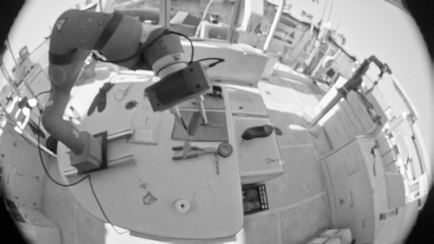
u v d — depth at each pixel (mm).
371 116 830
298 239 763
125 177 380
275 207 990
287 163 1291
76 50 122
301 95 2173
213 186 425
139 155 443
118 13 122
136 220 300
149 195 366
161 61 212
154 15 2230
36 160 435
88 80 1614
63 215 431
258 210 940
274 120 1643
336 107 1431
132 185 371
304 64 2727
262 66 1100
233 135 565
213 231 329
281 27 1514
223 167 473
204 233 321
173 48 214
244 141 866
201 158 482
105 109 532
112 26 124
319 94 2410
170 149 482
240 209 385
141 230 284
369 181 539
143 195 360
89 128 451
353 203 642
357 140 807
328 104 1328
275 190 1096
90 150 303
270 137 917
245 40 1662
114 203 311
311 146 1481
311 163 1323
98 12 102
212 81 1200
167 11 712
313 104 2092
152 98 239
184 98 236
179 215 346
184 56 235
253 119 996
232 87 1188
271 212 960
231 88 1177
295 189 1112
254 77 1212
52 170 641
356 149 802
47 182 513
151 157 449
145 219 312
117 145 444
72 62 126
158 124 537
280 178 1178
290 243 745
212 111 619
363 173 645
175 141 506
